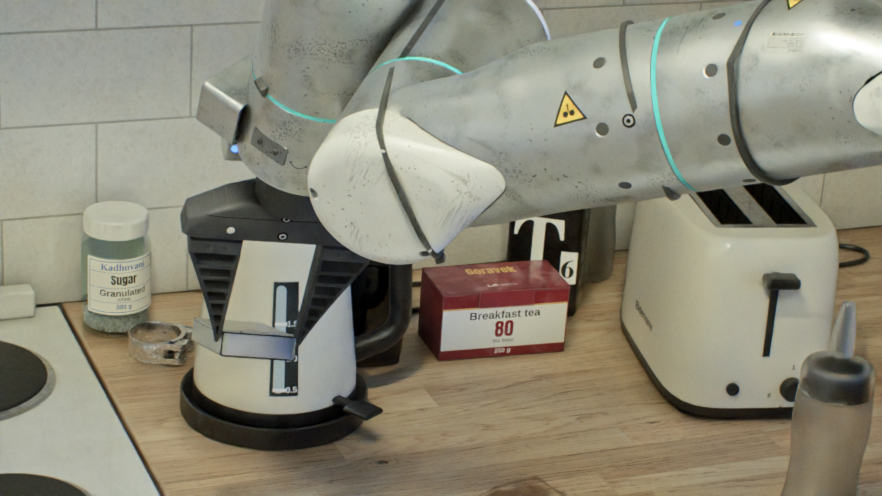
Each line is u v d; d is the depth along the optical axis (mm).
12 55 2041
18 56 2043
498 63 1215
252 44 2132
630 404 2025
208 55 2119
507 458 1902
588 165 1177
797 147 1122
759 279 1948
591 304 2253
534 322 2106
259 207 1468
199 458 1864
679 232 1988
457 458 1895
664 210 2036
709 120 1132
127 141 2122
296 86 1354
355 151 1218
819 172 1145
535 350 2120
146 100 2112
